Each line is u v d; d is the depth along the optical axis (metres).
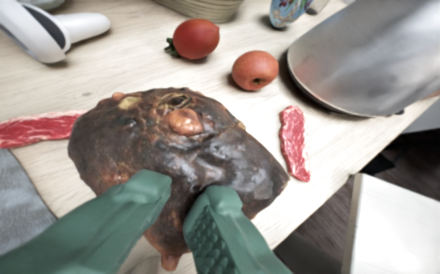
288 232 0.167
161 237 0.082
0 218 0.130
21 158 0.153
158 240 0.084
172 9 0.279
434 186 1.298
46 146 0.161
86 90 0.192
